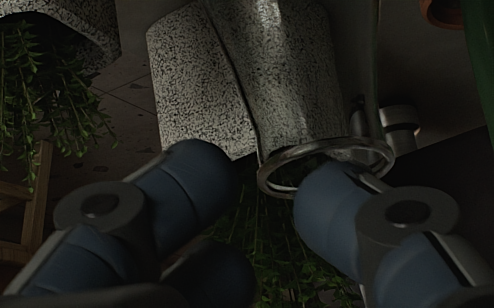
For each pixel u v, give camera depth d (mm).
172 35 906
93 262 219
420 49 1032
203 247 258
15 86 674
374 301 230
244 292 254
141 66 3035
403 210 233
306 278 912
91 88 3099
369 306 239
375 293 228
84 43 747
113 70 3031
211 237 861
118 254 223
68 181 3603
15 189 3221
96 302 100
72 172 3549
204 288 249
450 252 221
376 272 228
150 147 3477
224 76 871
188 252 262
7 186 3204
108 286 219
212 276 251
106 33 714
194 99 882
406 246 224
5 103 684
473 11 817
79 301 103
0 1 668
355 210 239
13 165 3443
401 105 1110
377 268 230
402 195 238
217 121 867
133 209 228
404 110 1109
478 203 985
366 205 237
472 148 998
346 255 239
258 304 804
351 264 239
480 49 807
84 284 216
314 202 246
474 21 815
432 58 1051
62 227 227
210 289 249
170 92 897
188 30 898
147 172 238
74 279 215
